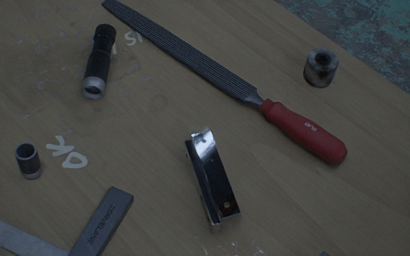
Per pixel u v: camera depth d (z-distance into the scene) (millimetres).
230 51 764
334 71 725
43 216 620
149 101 711
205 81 734
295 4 2120
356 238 629
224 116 706
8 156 657
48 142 671
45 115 691
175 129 691
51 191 637
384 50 2023
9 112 690
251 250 614
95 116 694
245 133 694
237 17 798
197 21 789
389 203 655
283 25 795
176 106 710
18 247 594
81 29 768
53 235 609
